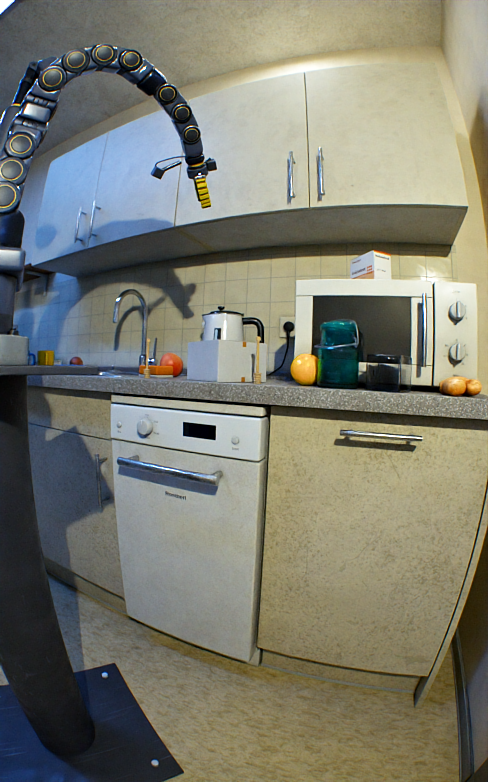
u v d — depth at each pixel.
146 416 0.884
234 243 1.308
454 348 0.712
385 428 0.697
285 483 0.788
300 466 0.773
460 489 0.638
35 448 1.151
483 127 0.788
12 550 0.446
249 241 1.281
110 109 1.601
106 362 1.700
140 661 0.887
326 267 1.261
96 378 0.943
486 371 1.064
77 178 1.335
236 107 1.015
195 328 1.489
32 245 1.969
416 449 0.673
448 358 0.737
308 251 1.283
